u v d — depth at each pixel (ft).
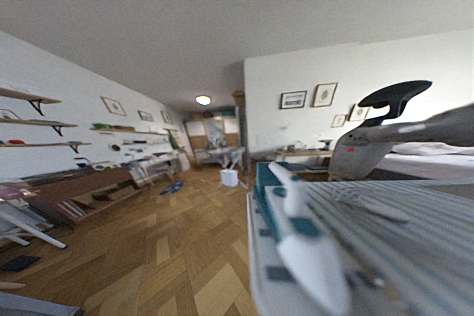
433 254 0.409
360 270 0.411
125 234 3.111
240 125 7.312
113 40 3.600
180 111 11.824
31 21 2.946
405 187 0.920
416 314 0.297
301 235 0.402
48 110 3.810
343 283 0.320
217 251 2.469
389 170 4.882
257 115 5.885
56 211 3.251
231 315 1.550
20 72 3.363
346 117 5.663
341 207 0.717
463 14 3.449
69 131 4.242
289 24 3.432
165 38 3.640
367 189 0.900
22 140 3.336
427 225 0.544
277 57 4.652
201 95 8.166
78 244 2.875
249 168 7.688
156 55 4.303
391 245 0.459
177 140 10.733
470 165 3.257
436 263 0.388
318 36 3.907
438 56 4.373
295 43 4.140
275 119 5.910
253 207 0.835
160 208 4.292
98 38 3.506
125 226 3.427
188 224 3.350
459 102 5.041
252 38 3.829
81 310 1.606
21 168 3.298
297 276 0.358
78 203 3.798
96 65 4.628
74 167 4.316
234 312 1.575
